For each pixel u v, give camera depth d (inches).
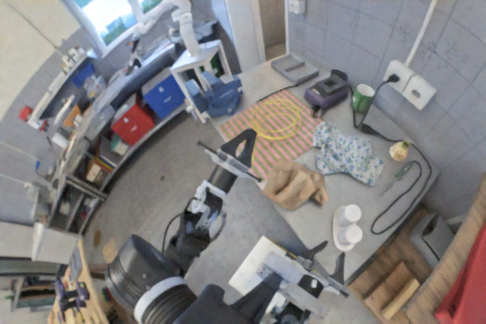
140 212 53.73
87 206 47.25
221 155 13.58
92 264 25.08
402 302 23.48
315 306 11.03
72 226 38.89
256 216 54.77
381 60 19.84
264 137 24.07
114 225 51.14
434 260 25.04
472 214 13.85
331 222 20.66
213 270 49.09
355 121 25.15
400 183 22.39
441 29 9.26
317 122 25.05
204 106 23.00
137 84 49.77
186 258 13.30
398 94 21.90
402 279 26.00
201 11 42.06
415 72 17.03
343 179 22.36
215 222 53.80
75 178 30.84
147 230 51.74
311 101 25.81
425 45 12.85
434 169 23.32
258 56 61.15
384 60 19.46
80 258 17.64
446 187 24.25
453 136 18.22
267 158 23.04
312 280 13.70
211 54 39.58
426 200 30.37
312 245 19.81
